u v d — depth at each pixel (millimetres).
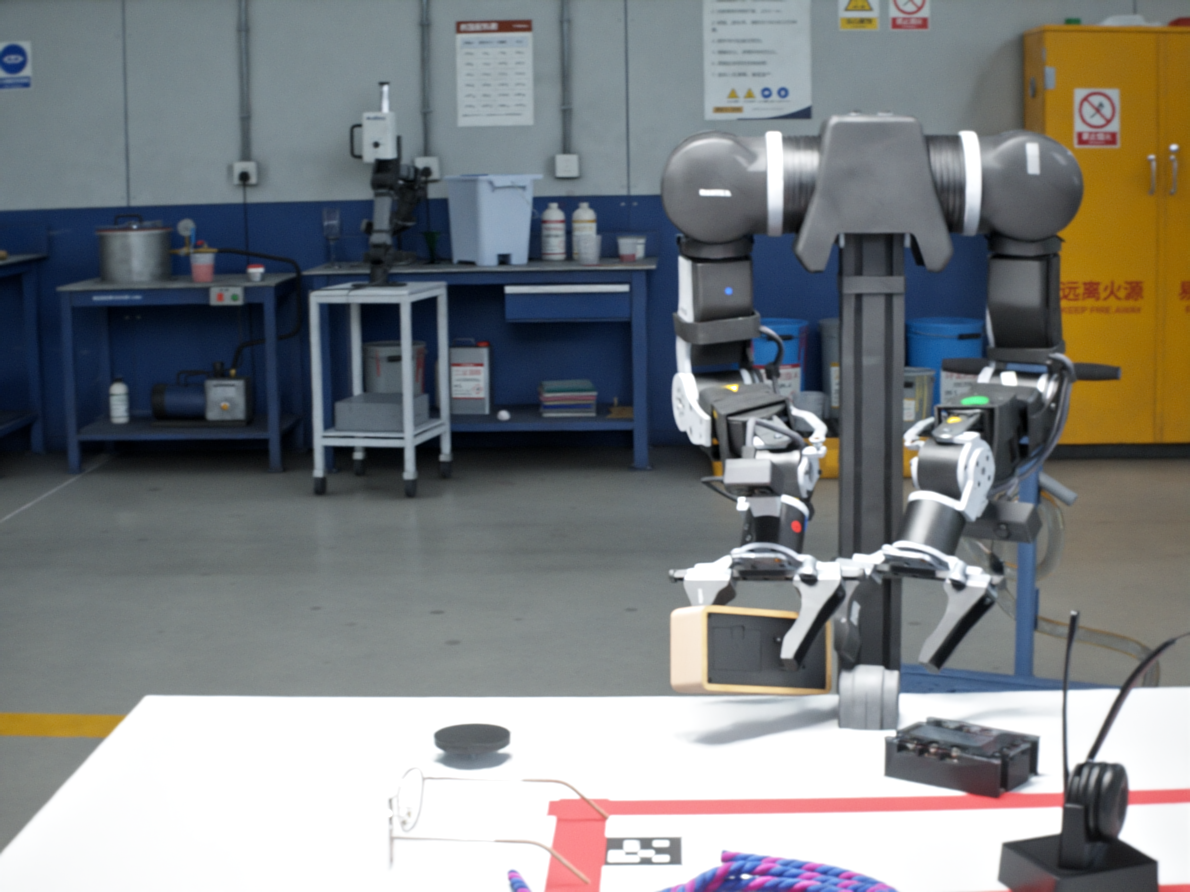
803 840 1463
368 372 7633
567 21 7812
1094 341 7447
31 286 7967
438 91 7874
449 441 7324
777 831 1484
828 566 1758
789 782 1599
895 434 1969
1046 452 1944
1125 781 1321
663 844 1461
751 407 1878
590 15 7805
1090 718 1751
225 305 8038
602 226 7928
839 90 7807
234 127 7929
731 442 1885
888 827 1486
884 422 1977
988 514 1848
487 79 7856
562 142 7884
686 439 8039
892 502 1980
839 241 1931
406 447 6918
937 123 7810
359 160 7928
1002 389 1942
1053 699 1816
